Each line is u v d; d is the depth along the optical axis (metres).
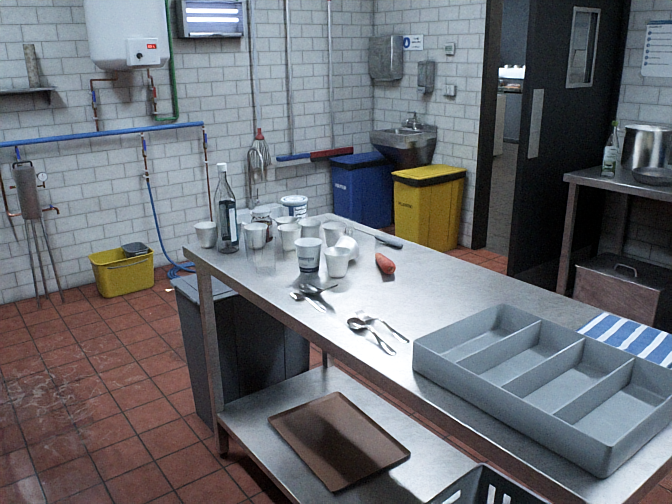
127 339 3.107
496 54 3.943
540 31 2.699
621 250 3.433
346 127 4.863
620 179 2.738
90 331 3.201
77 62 3.455
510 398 0.938
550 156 3.029
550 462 0.868
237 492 2.007
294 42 4.339
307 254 1.594
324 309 1.403
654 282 2.799
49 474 2.092
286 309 1.411
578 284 3.059
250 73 4.187
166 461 2.165
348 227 1.955
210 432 2.332
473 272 1.622
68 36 3.383
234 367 2.222
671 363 1.125
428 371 1.094
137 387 2.655
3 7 3.134
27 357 2.927
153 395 2.591
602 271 2.951
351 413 2.077
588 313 1.358
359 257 1.755
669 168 2.983
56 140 3.435
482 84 3.982
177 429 2.353
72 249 3.743
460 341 1.215
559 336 1.169
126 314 3.407
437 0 4.144
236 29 4.021
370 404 2.135
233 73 4.105
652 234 3.255
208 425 2.349
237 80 4.139
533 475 0.861
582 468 0.850
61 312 3.444
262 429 2.002
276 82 4.339
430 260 1.720
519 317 1.244
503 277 1.582
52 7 3.287
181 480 2.066
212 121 4.108
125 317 3.369
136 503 1.957
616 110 3.256
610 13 3.030
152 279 3.785
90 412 2.468
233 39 4.034
